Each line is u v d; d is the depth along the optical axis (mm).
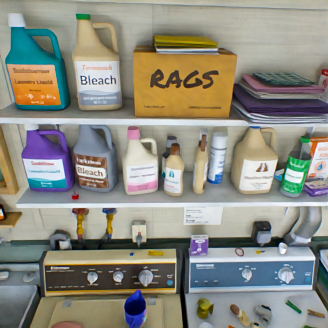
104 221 1409
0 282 1448
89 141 1041
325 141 1137
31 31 858
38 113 914
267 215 1443
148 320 1235
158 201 1074
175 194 1102
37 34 864
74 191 1063
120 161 1243
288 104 891
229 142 1223
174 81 861
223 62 841
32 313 1373
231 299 1361
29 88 900
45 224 1399
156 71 844
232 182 1196
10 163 1207
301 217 1352
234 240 1509
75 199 1070
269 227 1419
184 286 1386
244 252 1399
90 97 923
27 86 897
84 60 865
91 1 926
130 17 966
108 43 1003
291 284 1406
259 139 1061
